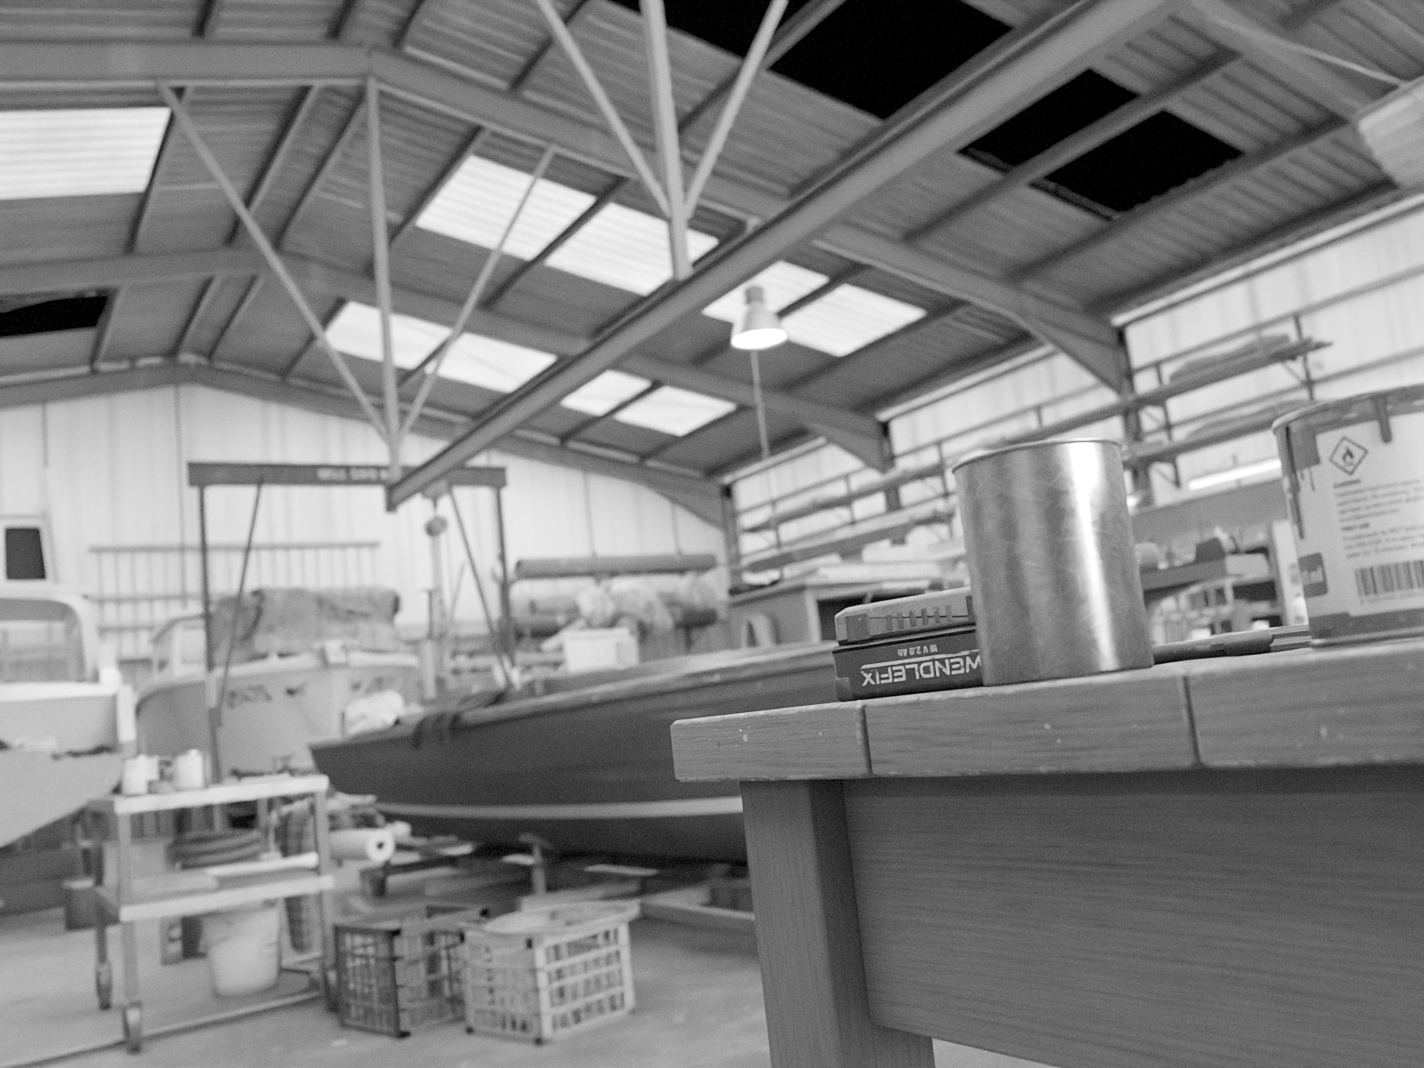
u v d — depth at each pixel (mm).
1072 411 13824
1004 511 562
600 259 12613
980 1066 2589
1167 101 9172
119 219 11185
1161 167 10371
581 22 8661
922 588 6716
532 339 13858
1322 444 482
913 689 712
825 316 13684
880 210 11382
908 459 16220
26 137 9202
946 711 576
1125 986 553
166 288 13239
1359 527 470
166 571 15176
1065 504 553
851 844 723
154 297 13427
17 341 13508
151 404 15488
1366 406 469
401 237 12026
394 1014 3408
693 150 10503
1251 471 11174
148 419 15431
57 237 11133
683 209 5245
